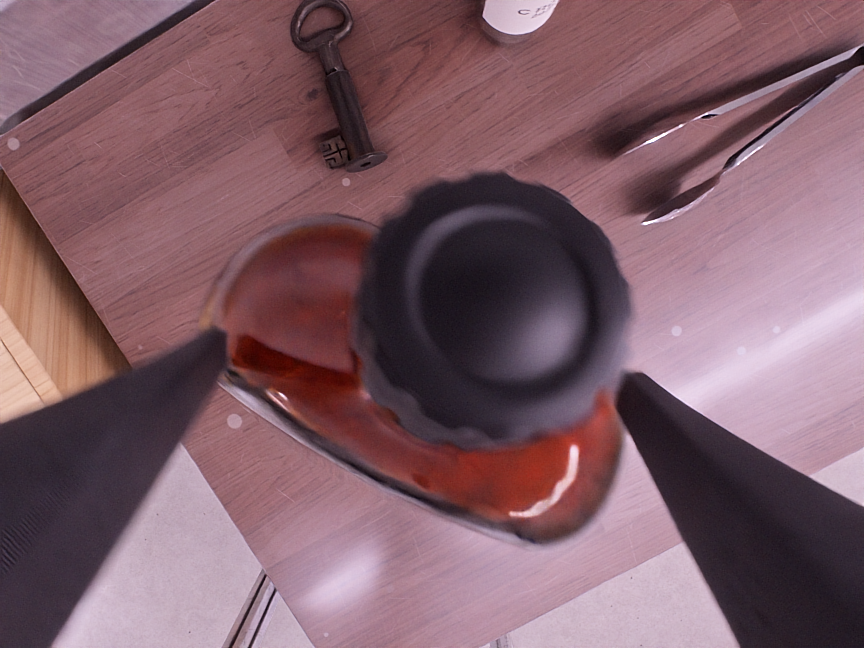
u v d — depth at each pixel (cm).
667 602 158.7
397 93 51.9
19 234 55.4
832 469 153.6
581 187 52.9
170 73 51.8
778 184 52.8
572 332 6.6
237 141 52.5
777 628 5.8
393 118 52.2
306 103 52.1
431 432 6.9
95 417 6.6
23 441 5.9
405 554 57.6
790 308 54.2
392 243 6.5
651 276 53.9
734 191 52.9
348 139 50.0
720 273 53.8
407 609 58.4
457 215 6.7
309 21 51.1
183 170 52.9
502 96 51.9
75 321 56.3
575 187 52.9
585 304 6.7
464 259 6.5
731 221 53.2
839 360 54.8
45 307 53.4
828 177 52.7
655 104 51.9
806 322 54.4
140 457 6.9
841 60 49.3
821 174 52.6
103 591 159.2
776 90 51.7
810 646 5.3
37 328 51.0
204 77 51.8
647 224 49.3
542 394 6.3
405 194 53.0
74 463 5.7
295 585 58.1
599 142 52.4
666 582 158.0
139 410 6.9
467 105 52.0
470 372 6.3
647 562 157.2
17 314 49.6
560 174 52.7
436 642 58.8
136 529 156.8
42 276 55.3
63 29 12.7
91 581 6.0
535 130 52.3
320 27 51.2
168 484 155.1
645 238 53.4
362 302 6.4
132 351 55.1
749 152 49.1
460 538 57.3
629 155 52.5
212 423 56.0
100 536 6.1
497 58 51.5
